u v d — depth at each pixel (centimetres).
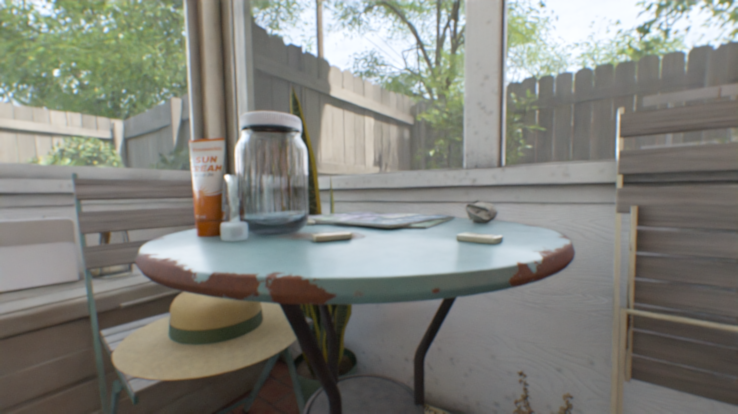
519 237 39.2
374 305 109.8
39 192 104.1
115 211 72.2
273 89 140.1
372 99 109.2
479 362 89.0
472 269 23.6
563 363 76.6
